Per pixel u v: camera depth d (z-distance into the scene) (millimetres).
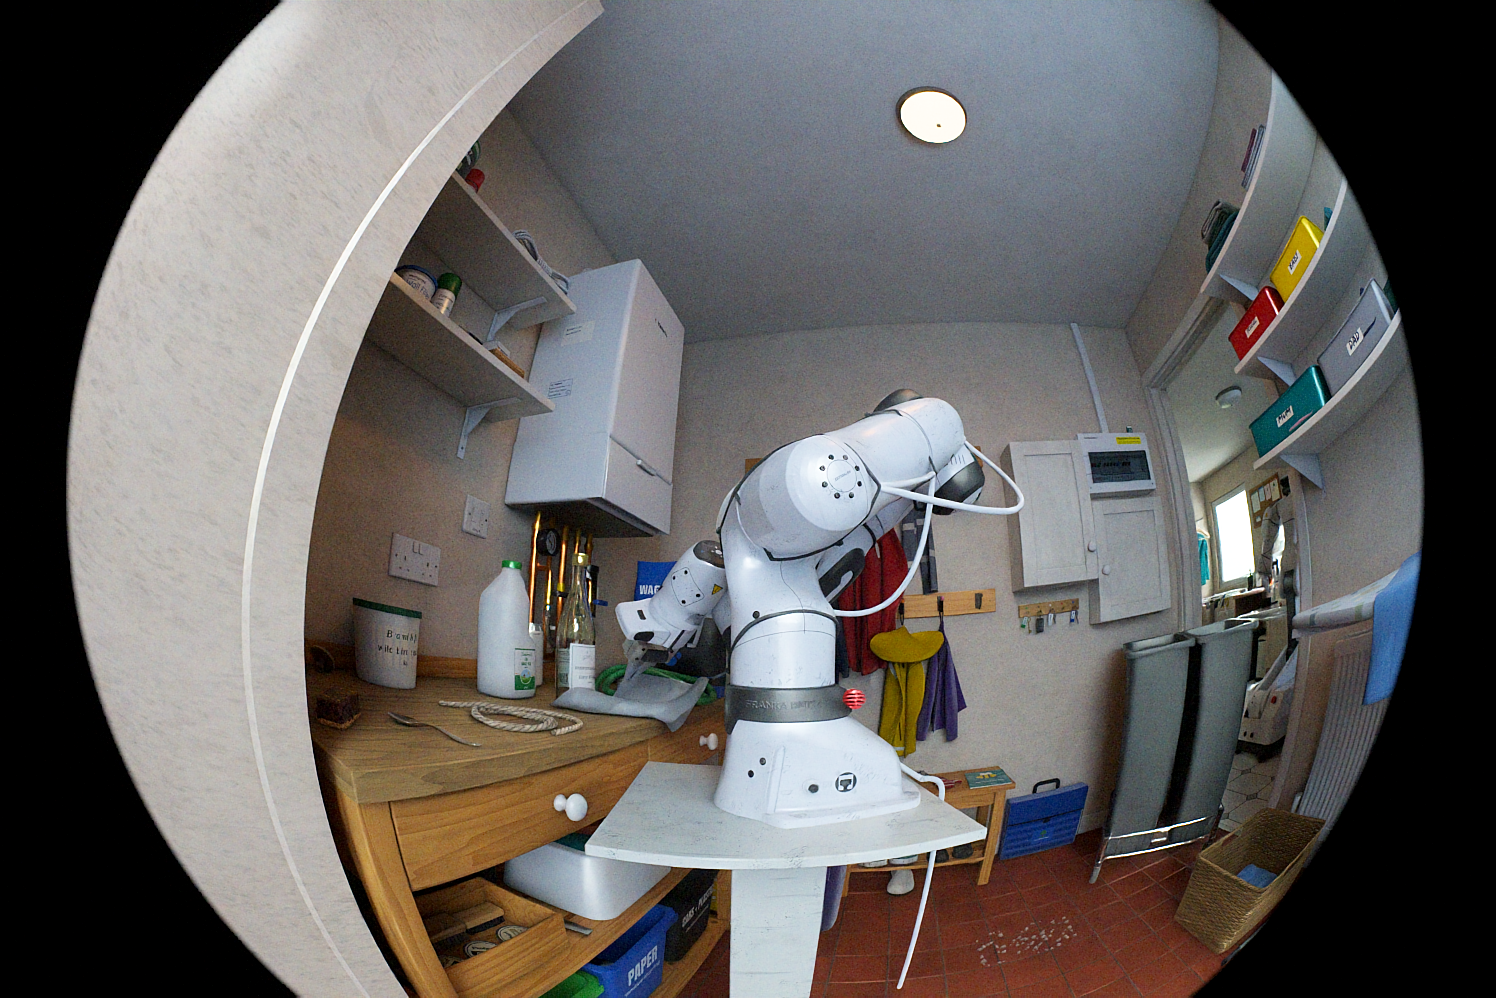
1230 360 1747
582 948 440
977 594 1729
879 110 1059
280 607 206
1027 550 1583
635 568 1884
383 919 178
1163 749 872
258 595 186
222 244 117
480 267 942
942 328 2096
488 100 369
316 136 166
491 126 937
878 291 1942
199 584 131
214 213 93
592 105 1040
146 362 68
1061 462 1638
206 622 132
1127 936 404
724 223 1603
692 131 1185
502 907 468
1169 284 1295
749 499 515
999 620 1695
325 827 172
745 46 864
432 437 923
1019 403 1909
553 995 412
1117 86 627
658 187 1418
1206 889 277
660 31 795
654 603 775
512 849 382
